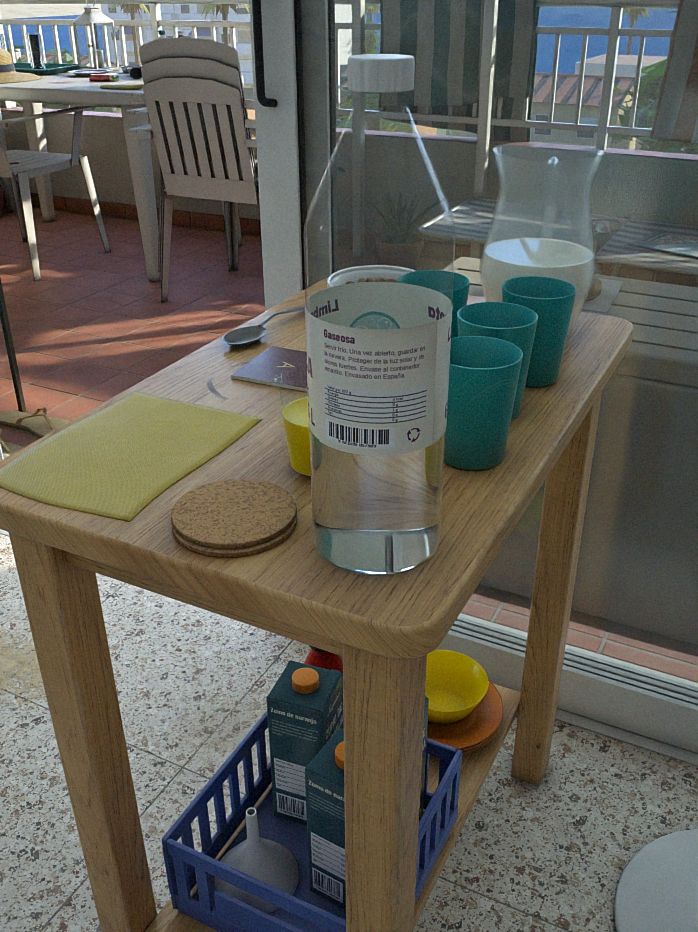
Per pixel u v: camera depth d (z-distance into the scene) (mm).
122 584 1844
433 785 1196
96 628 816
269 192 1335
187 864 1030
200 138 3023
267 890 916
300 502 699
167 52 2901
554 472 1126
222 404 859
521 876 1240
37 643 808
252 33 1236
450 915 1188
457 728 1264
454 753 1080
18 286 3637
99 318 3286
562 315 852
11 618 1747
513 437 795
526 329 774
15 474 738
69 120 4530
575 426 846
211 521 656
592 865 1254
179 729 1488
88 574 789
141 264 3901
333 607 582
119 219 4636
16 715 1516
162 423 822
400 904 748
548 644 1248
